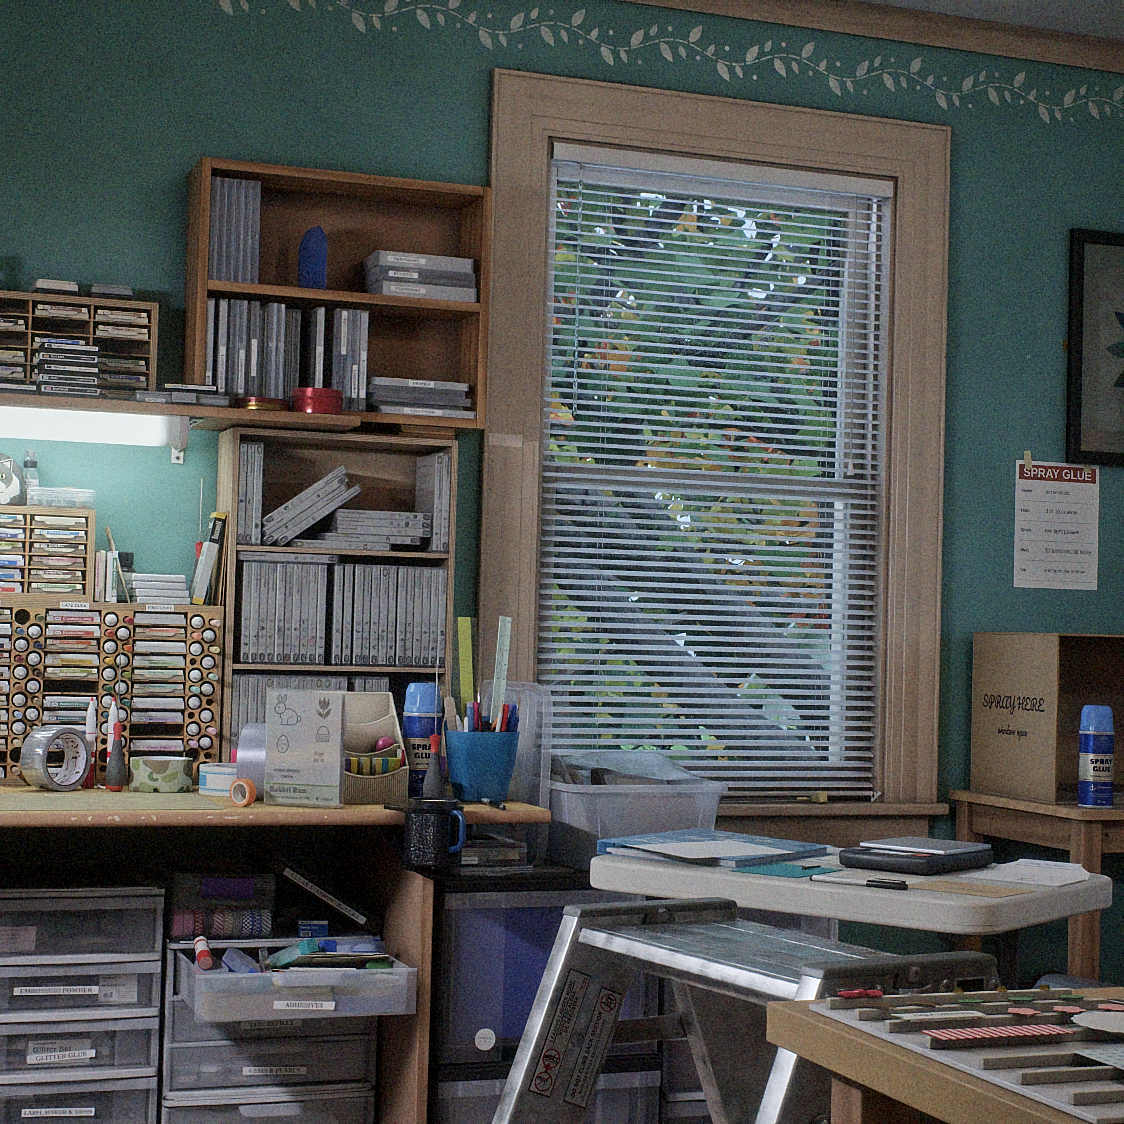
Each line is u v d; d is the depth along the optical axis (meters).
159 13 3.763
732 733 4.151
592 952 2.046
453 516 3.782
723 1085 2.130
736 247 4.191
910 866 2.865
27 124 3.675
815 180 4.218
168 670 3.599
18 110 3.670
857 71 4.273
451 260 3.797
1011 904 2.630
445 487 3.780
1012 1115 1.105
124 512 3.719
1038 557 4.399
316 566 3.695
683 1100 3.483
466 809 3.277
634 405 4.094
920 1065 1.199
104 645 3.567
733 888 2.801
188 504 3.760
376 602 3.731
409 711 3.423
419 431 3.768
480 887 3.325
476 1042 3.320
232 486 3.639
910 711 4.264
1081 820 3.856
